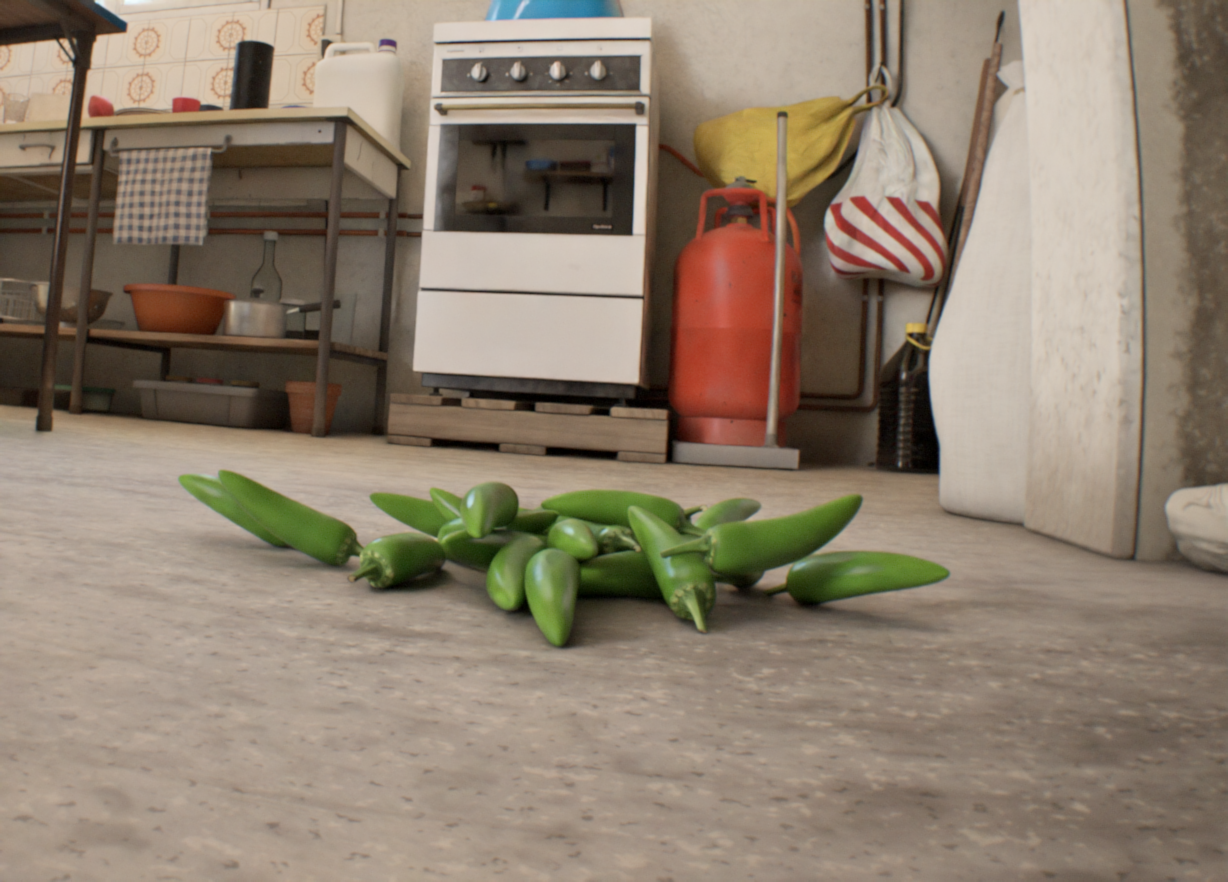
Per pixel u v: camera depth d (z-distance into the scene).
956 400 1.010
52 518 0.615
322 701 0.289
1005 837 0.190
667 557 0.454
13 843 0.172
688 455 1.993
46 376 1.566
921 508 1.104
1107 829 0.187
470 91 2.201
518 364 2.112
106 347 2.967
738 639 0.400
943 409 1.030
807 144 2.271
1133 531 0.648
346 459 1.492
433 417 2.112
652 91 2.171
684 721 0.285
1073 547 0.730
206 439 1.756
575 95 2.142
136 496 0.784
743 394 2.027
